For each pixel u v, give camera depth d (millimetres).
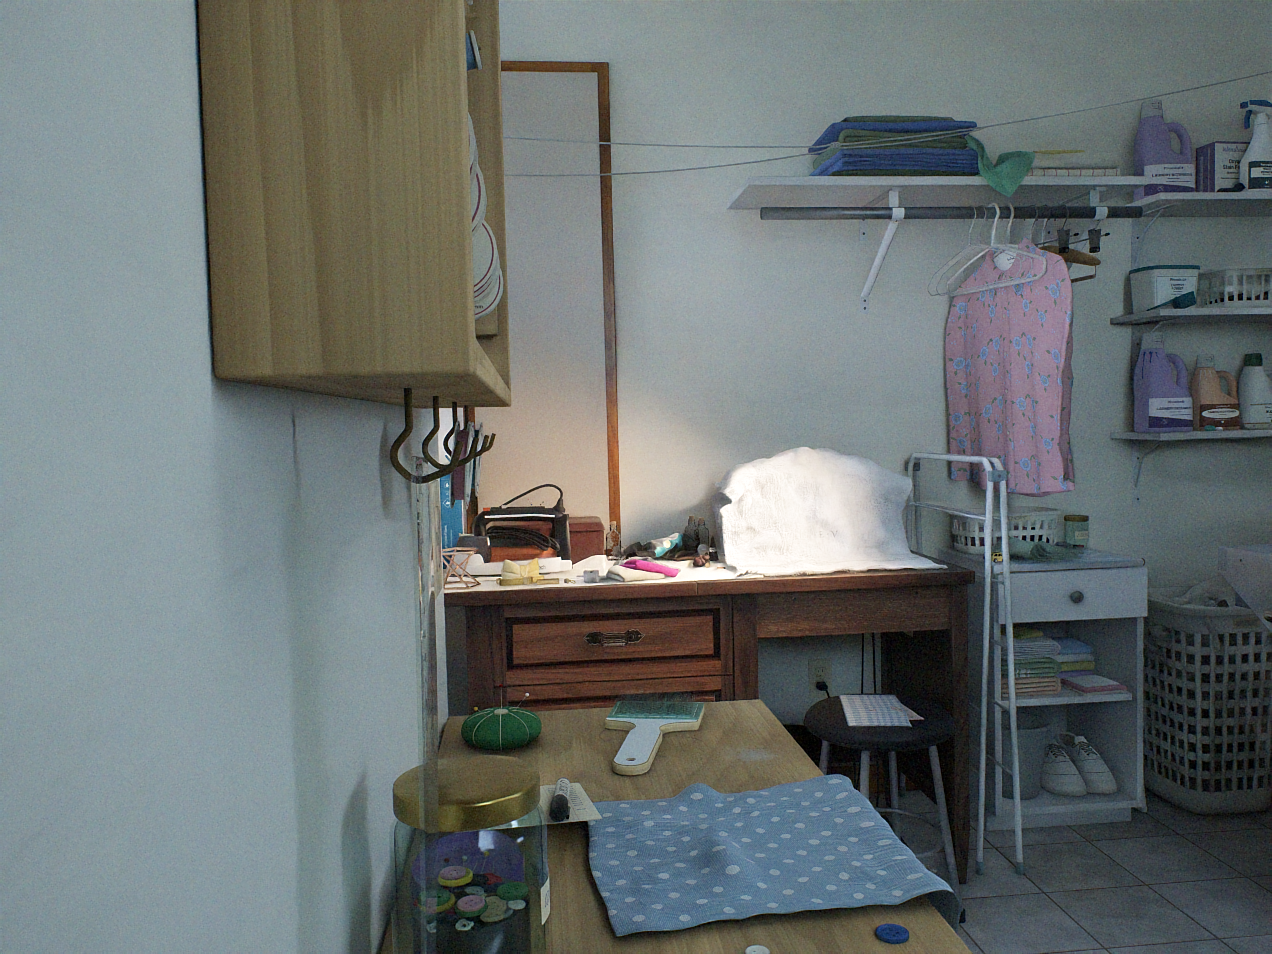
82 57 242
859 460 2622
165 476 288
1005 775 2717
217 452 336
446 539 2553
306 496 465
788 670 2967
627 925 617
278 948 393
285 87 329
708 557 2524
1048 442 2567
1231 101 3032
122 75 265
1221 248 3050
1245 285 2843
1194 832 2669
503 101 2772
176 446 297
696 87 2861
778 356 2921
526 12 2802
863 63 2909
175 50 307
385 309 335
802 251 2915
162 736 279
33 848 207
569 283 2813
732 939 612
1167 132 2860
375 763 635
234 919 339
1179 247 3036
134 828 258
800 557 2537
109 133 256
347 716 548
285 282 331
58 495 223
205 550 321
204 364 325
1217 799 2764
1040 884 2397
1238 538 3099
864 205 2877
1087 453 3035
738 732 1017
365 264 334
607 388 2855
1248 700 2744
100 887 238
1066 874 2446
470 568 2409
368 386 420
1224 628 2716
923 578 2331
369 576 634
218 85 326
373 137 332
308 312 333
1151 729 3026
